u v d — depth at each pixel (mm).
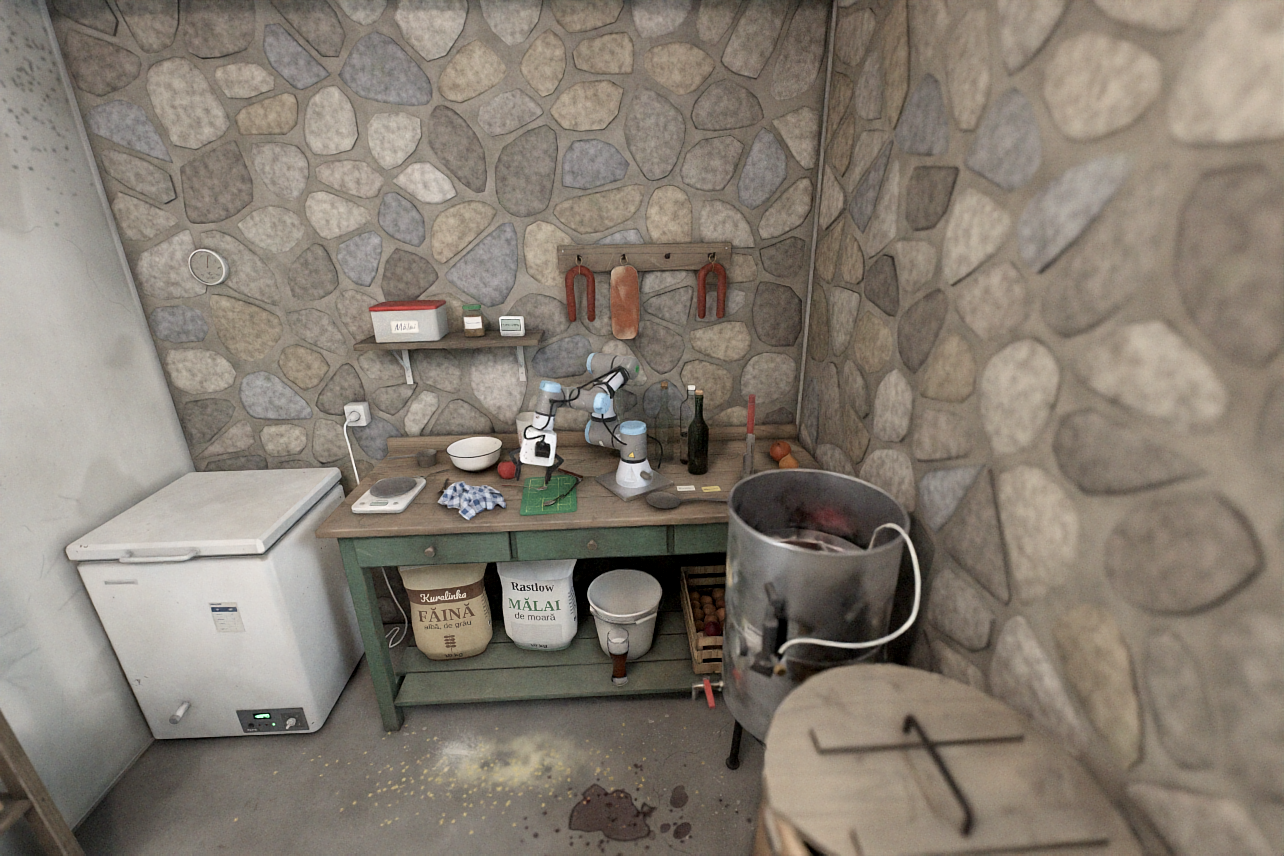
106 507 1816
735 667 1357
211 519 1773
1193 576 706
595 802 1722
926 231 1305
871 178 1554
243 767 1847
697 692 1459
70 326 1712
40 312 1621
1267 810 635
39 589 1591
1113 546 831
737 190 1946
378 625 1836
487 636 2111
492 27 1738
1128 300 795
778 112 1865
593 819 1672
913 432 1394
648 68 1798
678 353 2137
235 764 1858
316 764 1856
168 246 1910
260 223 1897
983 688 1143
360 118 1808
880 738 865
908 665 1435
